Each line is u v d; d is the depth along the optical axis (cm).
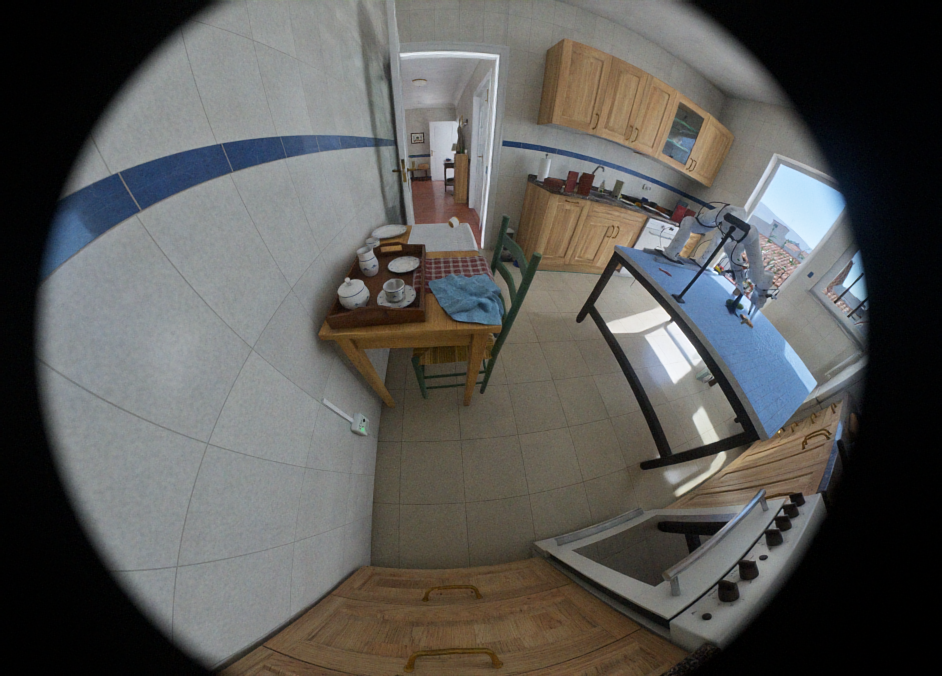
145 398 11.4
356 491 67.9
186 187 14.3
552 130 134.1
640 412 106.3
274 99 23.3
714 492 44.4
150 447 10.6
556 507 78.0
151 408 12.0
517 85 105.0
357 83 56.5
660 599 13.0
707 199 128.5
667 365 129.2
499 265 83.0
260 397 32.8
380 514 77.4
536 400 117.1
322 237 57.0
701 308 67.8
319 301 57.7
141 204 8.8
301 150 38.3
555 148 147.5
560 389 121.2
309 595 26.1
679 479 74.3
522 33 68.4
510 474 90.6
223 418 23.4
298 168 39.4
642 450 90.4
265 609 14.6
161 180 10.3
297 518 34.2
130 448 8.1
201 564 10.2
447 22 64.0
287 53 19.1
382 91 89.3
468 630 22.0
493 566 53.2
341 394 69.2
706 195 128.0
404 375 128.8
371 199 99.6
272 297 37.7
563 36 64.8
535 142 145.1
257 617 12.2
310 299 52.9
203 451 18.3
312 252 52.4
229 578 12.7
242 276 28.9
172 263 15.2
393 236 92.4
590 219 156.0
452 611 29.0
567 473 88.5
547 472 89.9
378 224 115.5
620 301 182.6
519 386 123.6
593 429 102.8
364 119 73.3
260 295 34.0
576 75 77.8
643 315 169.5
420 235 96.4
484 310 58.7
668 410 104.4
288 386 42.0
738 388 39.9
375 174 101.8
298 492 37.6
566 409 112.3
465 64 177.8
